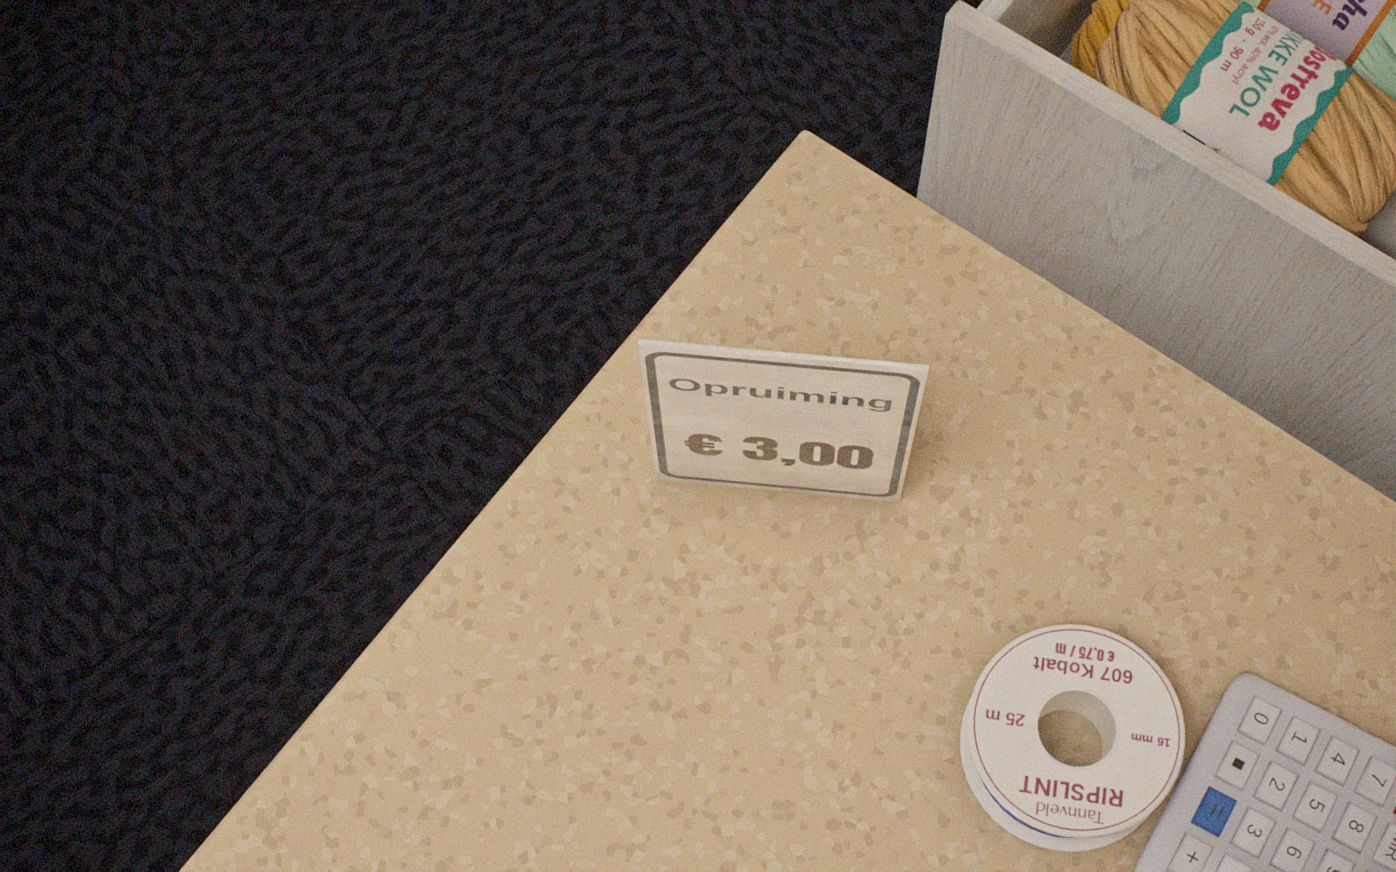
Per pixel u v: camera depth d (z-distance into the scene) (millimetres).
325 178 1947
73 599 1781
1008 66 1123
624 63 1991
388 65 1997
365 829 788
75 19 2030
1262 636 810
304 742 802
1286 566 821
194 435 1842
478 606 823
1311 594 816
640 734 800
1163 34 1172
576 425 854
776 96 1971
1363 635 809
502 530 836
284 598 1777
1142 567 823
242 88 1991
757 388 732
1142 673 773
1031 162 1189
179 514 1811
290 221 1929
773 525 834
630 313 1880
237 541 1799
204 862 784
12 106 1990
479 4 2024
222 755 1721
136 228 1930
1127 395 854
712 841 783
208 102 1985
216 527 1805
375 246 1916
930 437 848
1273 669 804
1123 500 835
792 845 781
